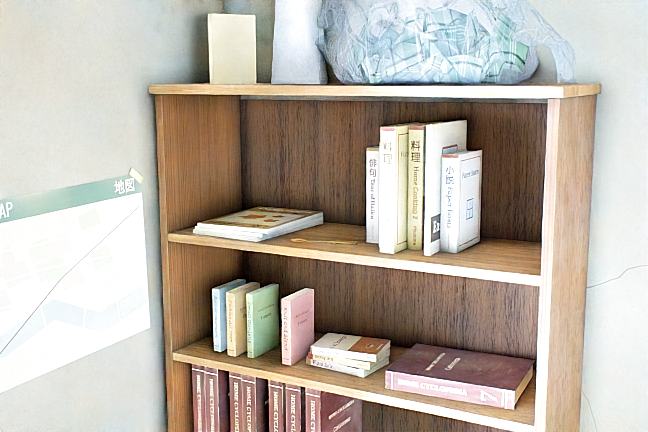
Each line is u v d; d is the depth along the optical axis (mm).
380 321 1957
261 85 1663
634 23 1598
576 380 1699
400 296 1921
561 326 1539
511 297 1789
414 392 1657
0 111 1501
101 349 1776
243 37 1814
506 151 1745
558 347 1531
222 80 1802
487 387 1589
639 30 1596
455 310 1859
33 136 1570
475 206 1712
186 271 1928
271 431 1862
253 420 1878
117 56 1746
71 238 1673
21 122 1543
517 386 1591
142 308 1878
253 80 1843
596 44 1638
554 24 1671
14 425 1588
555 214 1428
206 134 1952
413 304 1908
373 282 1950
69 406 1709
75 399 1722
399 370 1678
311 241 1756
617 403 1727
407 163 1656
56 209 1632
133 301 1850
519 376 1643
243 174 2086
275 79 1843
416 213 1659
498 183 1764
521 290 1776
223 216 1913
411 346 1927
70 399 1709
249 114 2049
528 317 1778
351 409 1909
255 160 2061
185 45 1936
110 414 1817
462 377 1638
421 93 1497
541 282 1452
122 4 1747
